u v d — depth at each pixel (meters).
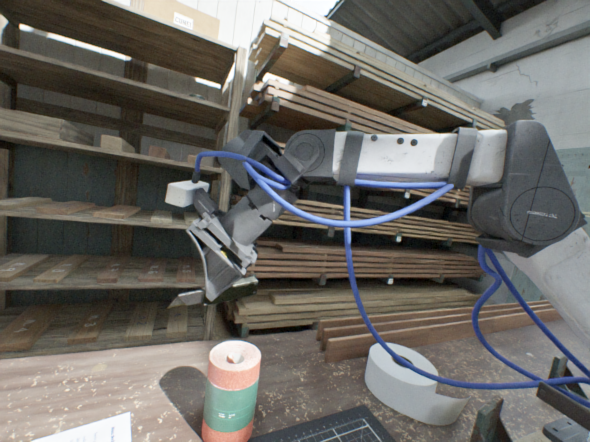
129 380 0.346
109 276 1.372
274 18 1.469
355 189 2.623
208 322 1.570
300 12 2.108
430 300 2.477
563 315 0.279
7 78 1.348
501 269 0.323
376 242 2.857
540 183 0.239
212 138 1.985
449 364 0.499
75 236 1.725
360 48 2.391
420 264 2.346
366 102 2.227
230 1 1.884
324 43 1.622
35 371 0.335
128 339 1.444
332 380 0.406
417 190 2.229
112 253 1.831
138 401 0.315
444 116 2.271
